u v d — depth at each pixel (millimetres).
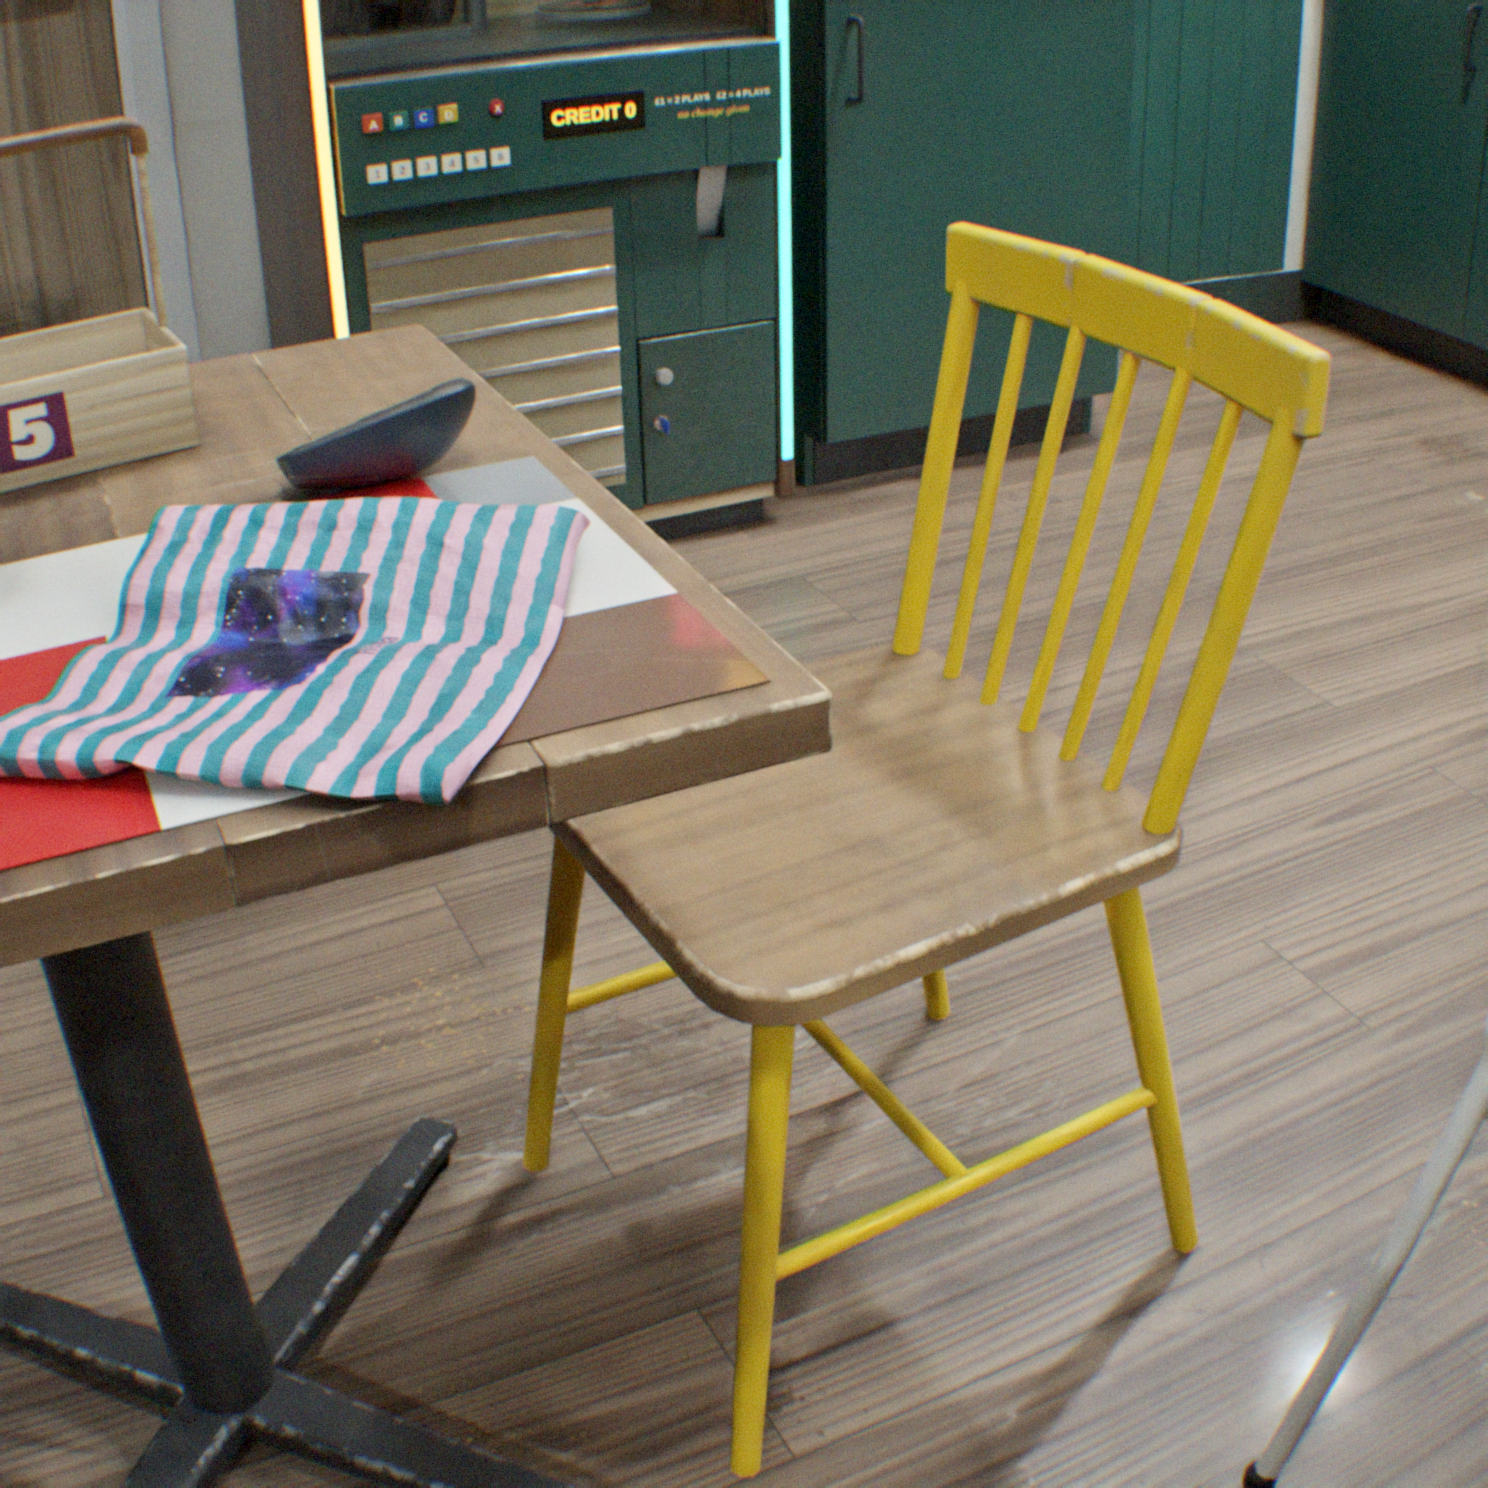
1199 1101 1639
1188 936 1874
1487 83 3242
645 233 2542
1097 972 1823
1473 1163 1542
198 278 2809
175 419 1087
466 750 724
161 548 875
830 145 2673
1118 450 3191
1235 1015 1752
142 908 683
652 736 760
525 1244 1493
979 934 1146
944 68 2700
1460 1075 1653
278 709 755
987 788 1291
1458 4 3244
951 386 1402
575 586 893
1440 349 3671
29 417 1033
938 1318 1412
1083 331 1290
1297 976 1805
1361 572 2709
